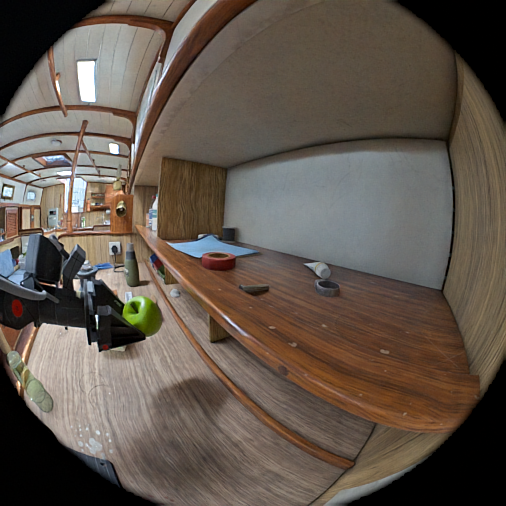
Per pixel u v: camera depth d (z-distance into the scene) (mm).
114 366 255
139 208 1047
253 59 131
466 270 93
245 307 151
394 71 81
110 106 570
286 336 110
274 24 71
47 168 1023
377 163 271
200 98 217
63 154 923
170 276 818
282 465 97
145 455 71
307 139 357
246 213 592
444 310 115
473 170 65
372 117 201
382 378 57
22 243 967
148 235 555
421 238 216
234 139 396
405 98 116
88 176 2086
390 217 265
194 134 360
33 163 693
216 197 664
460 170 106
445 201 168
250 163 566
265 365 369
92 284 208
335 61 109
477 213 70
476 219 73
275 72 154
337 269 329
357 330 125
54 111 313
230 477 71
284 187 464
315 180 390
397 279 254
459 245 127
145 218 1088
